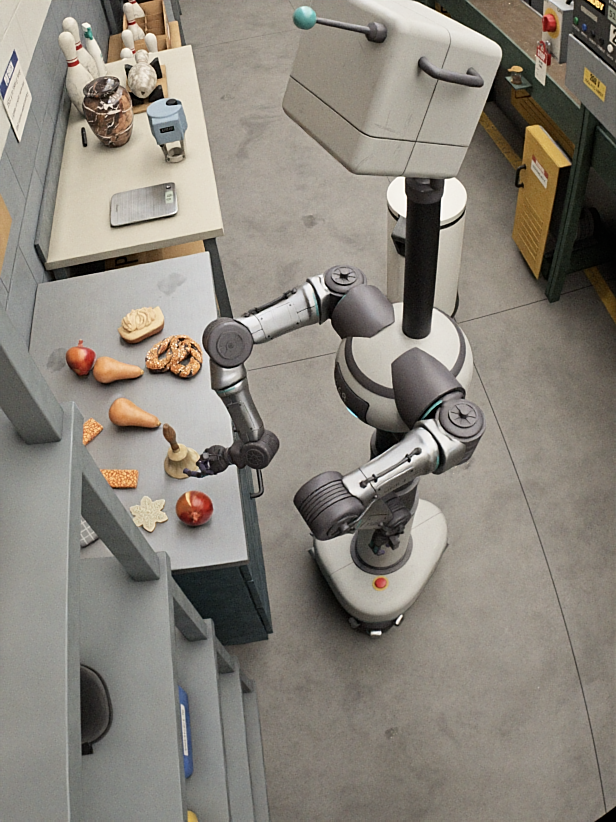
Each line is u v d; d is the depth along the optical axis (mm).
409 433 924
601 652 1343
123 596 780
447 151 720
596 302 2403
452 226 2209
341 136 701
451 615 1642
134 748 600
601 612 1451
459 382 1009
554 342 2324
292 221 3242
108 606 771
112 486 1368
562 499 1820
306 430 2334
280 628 1762
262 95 4234
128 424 1472
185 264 1890
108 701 654
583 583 1557
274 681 1620
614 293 2406
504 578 1680
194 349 1614
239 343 1160
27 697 372
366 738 1393
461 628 1596
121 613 760
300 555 1953
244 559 1186
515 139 3359
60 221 2206
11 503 513
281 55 4623
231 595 1354
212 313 1724
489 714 1332
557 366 2236
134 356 1665
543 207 2325
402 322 1047
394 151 688
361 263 2923
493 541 1795
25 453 552
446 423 910
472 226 2935
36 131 2287
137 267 1922
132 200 2180
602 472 1837
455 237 2255
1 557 473
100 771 577
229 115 4124
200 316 1725
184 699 901
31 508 507
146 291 1838
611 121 1523
